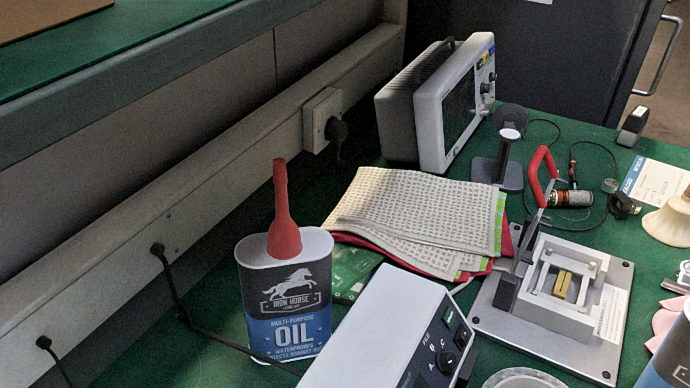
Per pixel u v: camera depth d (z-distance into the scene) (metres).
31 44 0.208
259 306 0.557
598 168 0.959
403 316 0.561
